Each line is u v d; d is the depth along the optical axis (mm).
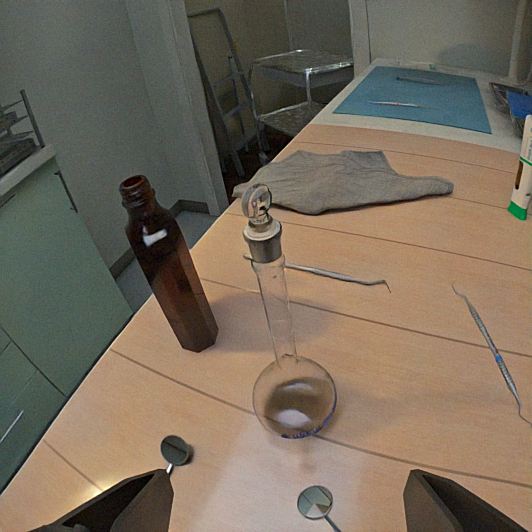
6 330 911
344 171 477
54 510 201
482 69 1005
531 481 178
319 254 383
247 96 2390
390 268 353
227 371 290
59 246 1073
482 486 185
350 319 314
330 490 208
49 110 1216
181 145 1875
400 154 533
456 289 320
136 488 99
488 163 491
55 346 1111
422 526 85
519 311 286
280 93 2678
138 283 1766
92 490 216
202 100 1720
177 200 2161
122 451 242
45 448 242
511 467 189
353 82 885
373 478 209
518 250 344
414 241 378
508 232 368
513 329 274
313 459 227
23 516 197
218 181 2021
